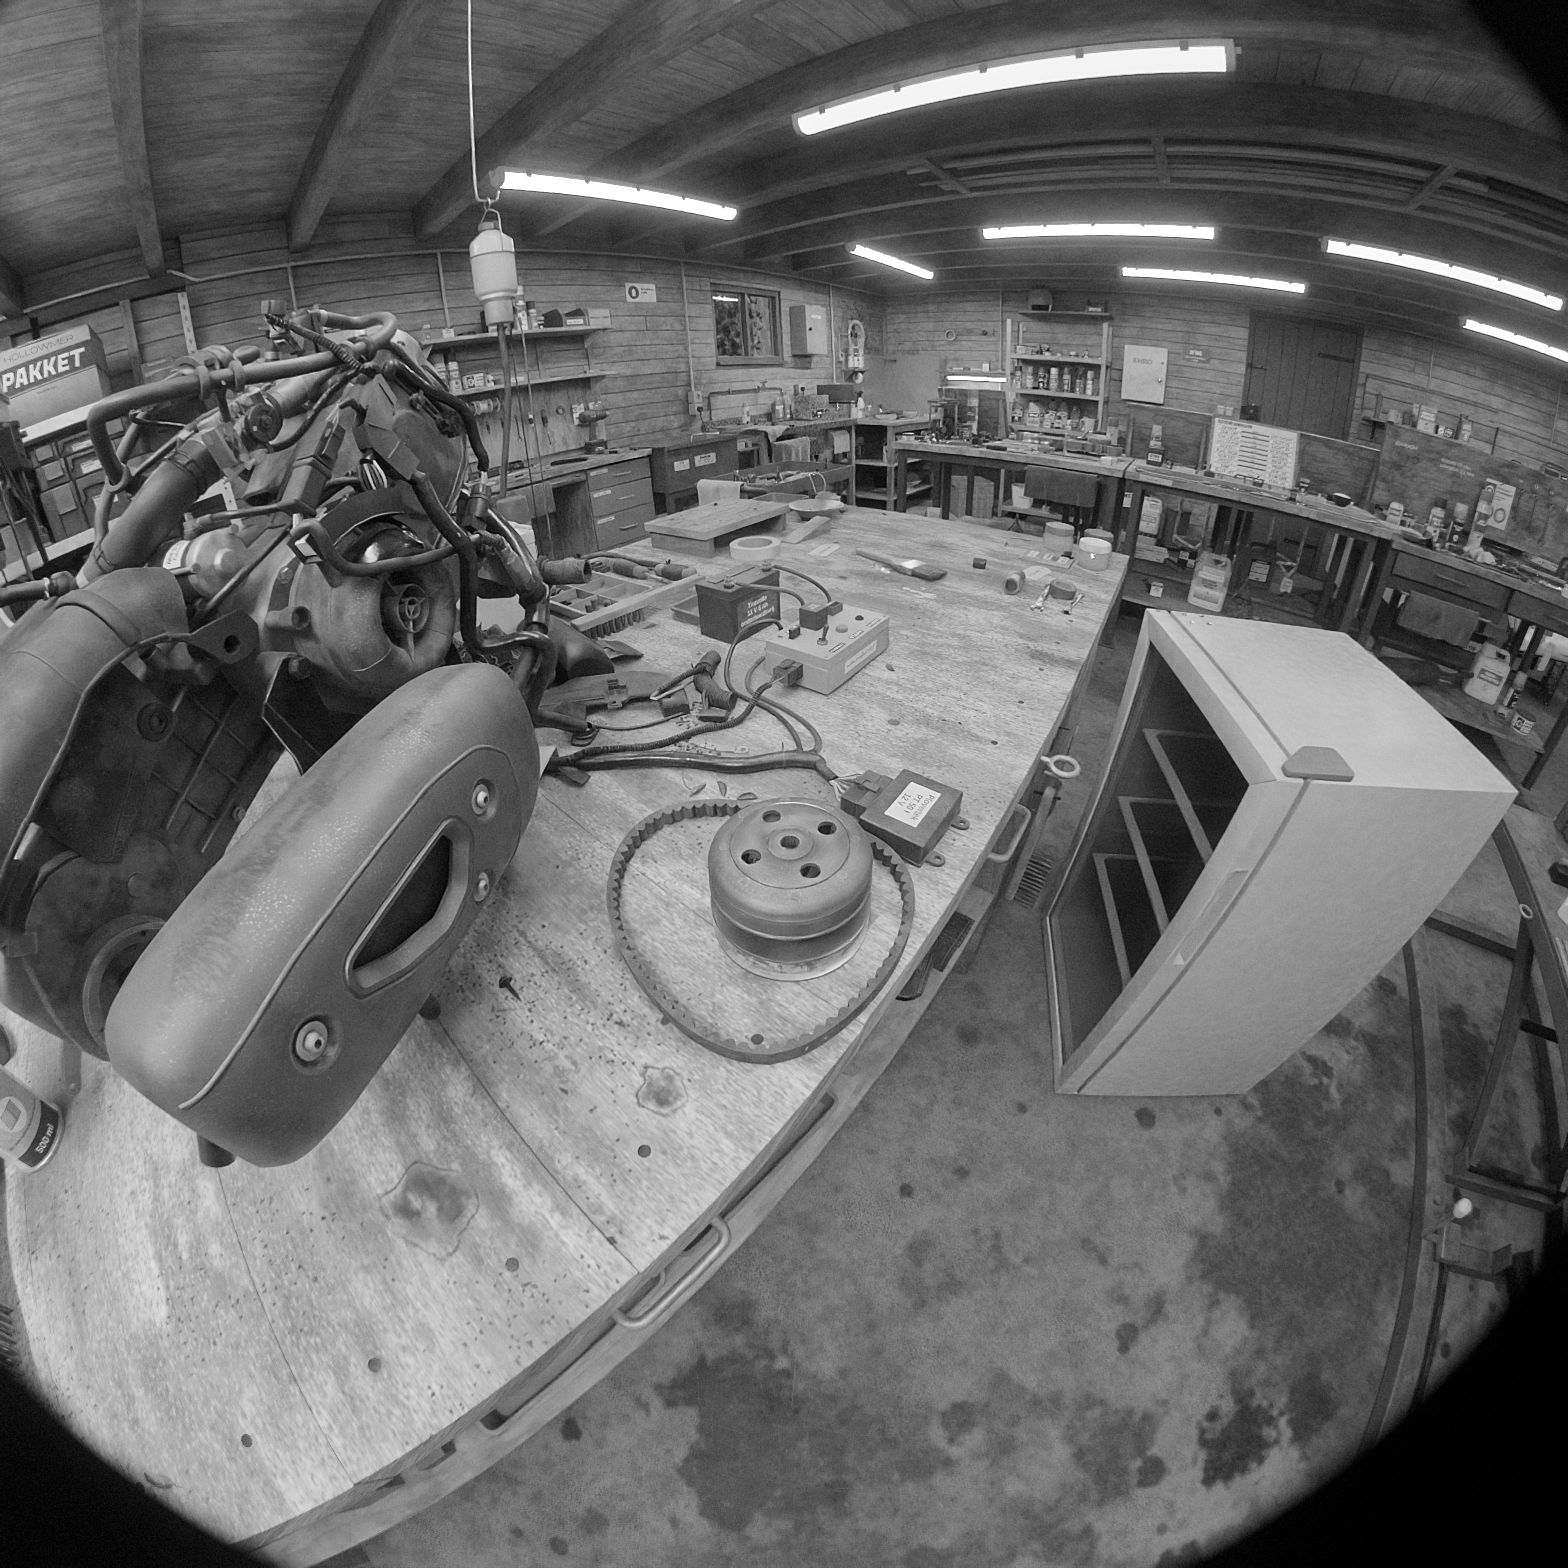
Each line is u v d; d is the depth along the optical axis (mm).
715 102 1406
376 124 1126
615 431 3221
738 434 3253
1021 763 533
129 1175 177
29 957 165
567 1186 237
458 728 320
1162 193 1724
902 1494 299
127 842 245
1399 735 451
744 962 368
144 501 250
